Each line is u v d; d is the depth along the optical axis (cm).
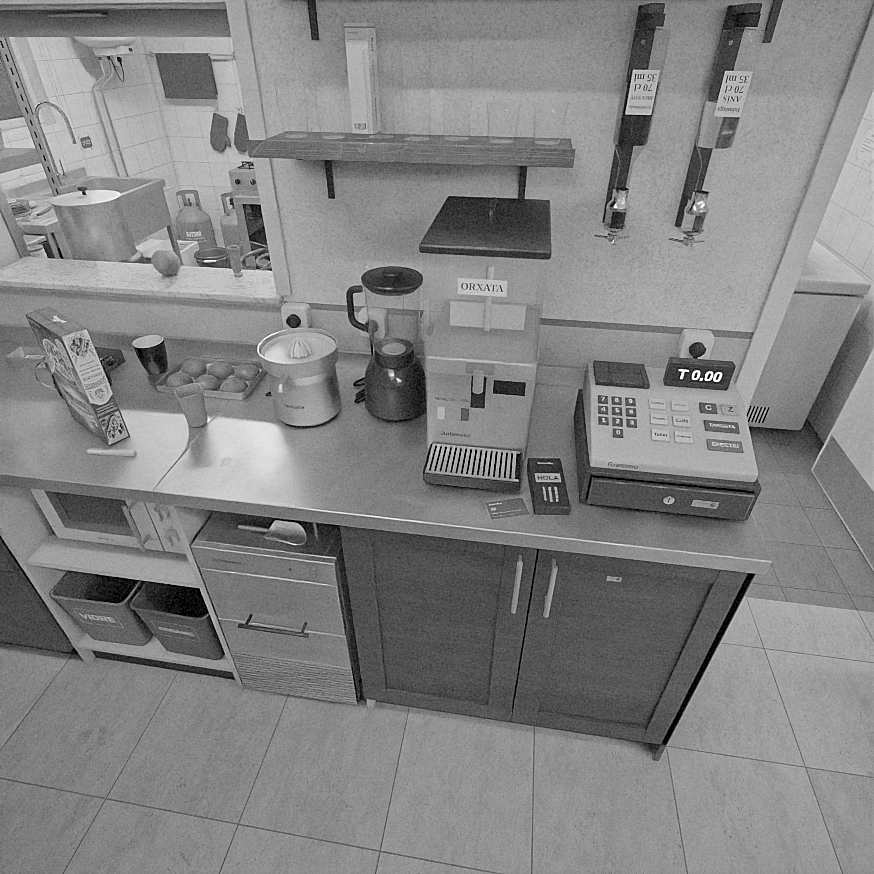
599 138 125.7
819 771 163.7
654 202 131.6
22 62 355.6
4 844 148.4
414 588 136.9
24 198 351.6
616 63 117.1
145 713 177.2
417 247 146.7
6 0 126.6
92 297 171.4
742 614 207.9
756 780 161.7
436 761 165.9
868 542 227.8
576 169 130.1
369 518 119.3
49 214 322.7
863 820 153.4
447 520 117.9
